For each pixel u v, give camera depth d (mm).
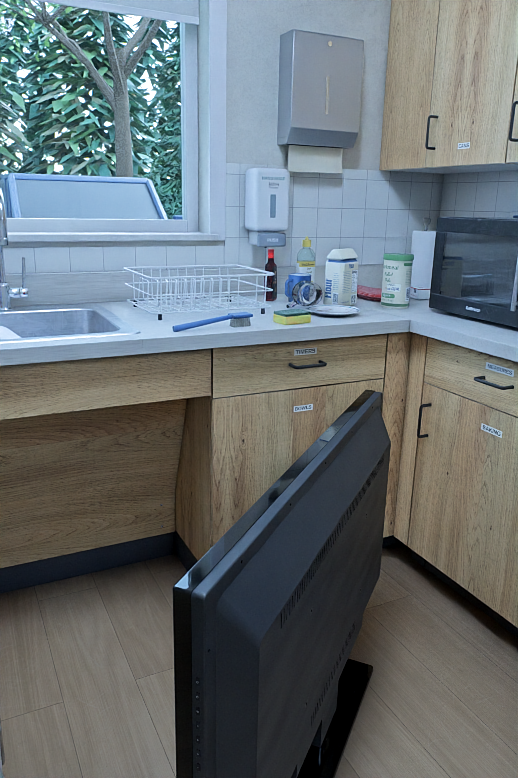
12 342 1501
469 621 1902
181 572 2120
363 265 2560
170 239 2164
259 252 2338
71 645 1762
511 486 1683
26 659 1705
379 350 1949
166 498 2133
